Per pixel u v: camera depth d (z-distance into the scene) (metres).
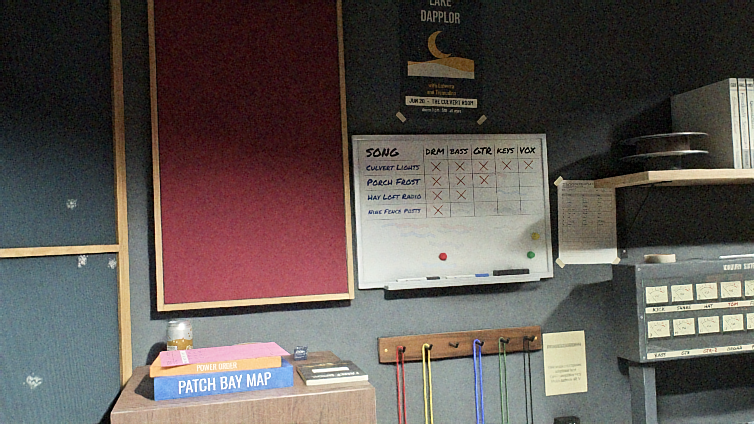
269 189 2.035
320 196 2.070
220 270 1.992
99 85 1.950
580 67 2.359
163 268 1.956
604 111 2.374
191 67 1.997
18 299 1.715
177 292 1.961
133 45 2.015
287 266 2.038
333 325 2.120
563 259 2.312
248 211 2.018
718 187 2.470
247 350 1.666
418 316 2.185
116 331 1.954
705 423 2.417
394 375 2.159
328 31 2.098
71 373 1.827
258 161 2.031
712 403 2.427
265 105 2.043
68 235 1.842
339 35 2.101
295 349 1.891
